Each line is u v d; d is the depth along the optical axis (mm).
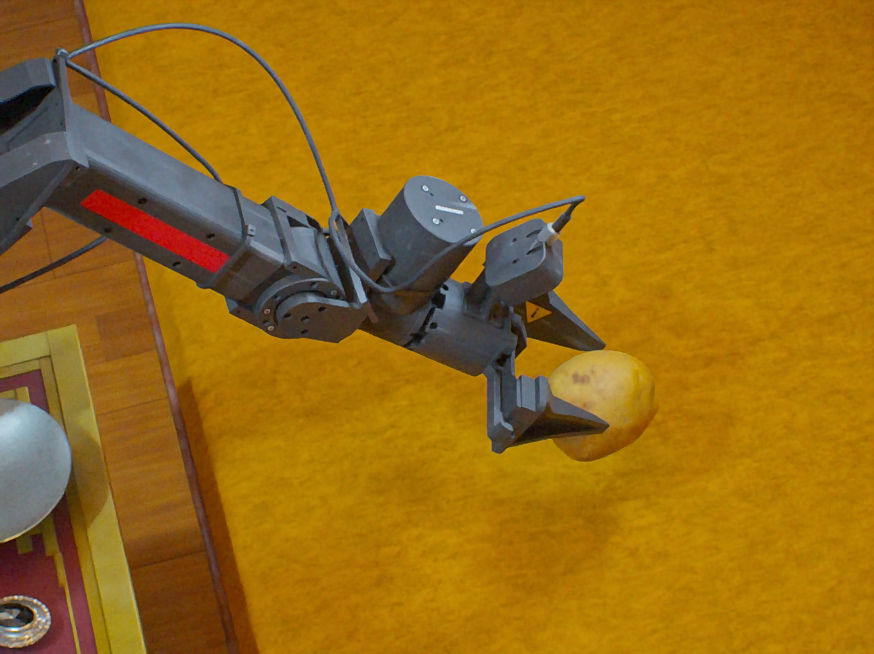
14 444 1585
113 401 2389
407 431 1800
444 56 2039
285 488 1778
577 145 1967
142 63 2061
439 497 1762
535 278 1527
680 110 1983
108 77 2083
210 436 1822
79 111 1380
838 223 1897
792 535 1721
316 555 1740
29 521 1536
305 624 1705
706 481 1754
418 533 1744
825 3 2048
